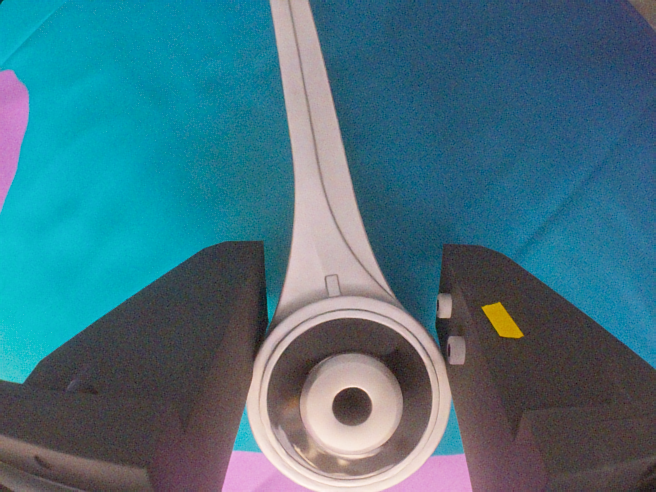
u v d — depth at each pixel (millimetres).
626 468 51
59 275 149
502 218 155
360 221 132
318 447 113
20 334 147
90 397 64
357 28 161
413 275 152
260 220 153
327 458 114
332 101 136
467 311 101
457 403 106
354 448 110
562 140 158
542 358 84
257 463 145
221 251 126
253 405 119
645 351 151
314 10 161
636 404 61
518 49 162
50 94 156
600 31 164
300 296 126
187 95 157
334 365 112
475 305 101
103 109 156
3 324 147
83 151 154
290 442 116
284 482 144
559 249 154
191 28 160
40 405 61
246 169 154
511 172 156
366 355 116
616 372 79
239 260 121
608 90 161
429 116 158
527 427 61
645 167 158
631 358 82
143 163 154
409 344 120
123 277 150
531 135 158
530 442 59
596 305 152
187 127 156
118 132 155
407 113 158
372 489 117
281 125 156
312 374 113
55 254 150
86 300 149
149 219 152
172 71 158
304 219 129
